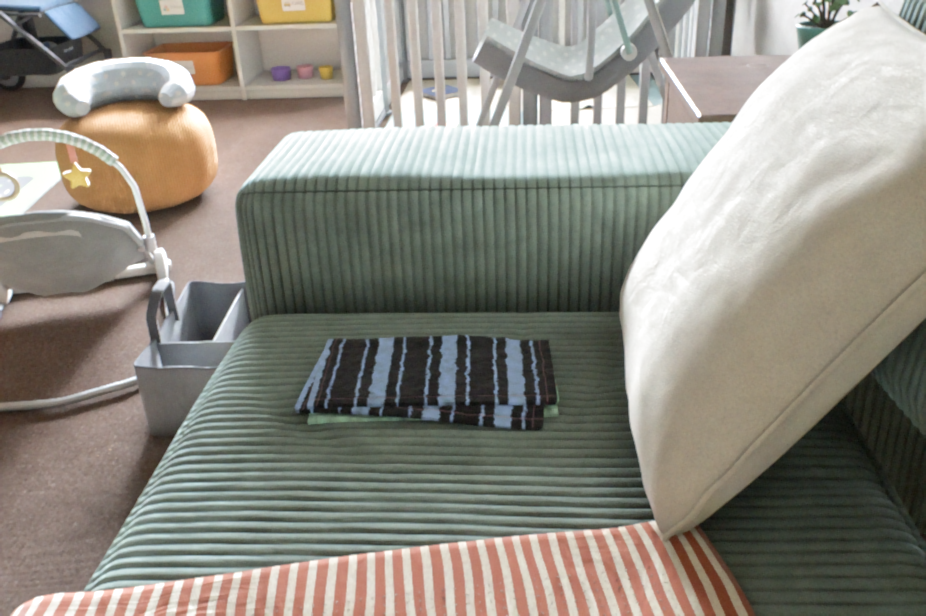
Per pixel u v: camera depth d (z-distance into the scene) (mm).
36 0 3810
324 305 1077
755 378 606
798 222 606
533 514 708
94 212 2691
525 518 703
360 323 1008
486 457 774
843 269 569
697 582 617
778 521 685
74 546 1348
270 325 1014
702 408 633
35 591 1266
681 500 646
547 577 628
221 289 1856
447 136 1148
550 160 1061
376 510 717
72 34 3774
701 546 649
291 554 674
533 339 962
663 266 780
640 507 711
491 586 622
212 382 931
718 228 696
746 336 615
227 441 806
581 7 2621
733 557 653
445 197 1010
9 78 4233
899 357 693
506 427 810
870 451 790
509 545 658
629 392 752
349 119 2995
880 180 560
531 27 2077
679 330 675
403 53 4090
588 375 888
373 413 818
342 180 1024
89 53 3975
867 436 1121
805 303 585
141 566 669
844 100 642
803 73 728
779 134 686
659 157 1046
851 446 772
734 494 646
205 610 611
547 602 608
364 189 1019
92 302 2121
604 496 725
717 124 1164
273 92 3938
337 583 629
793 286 593
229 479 757
